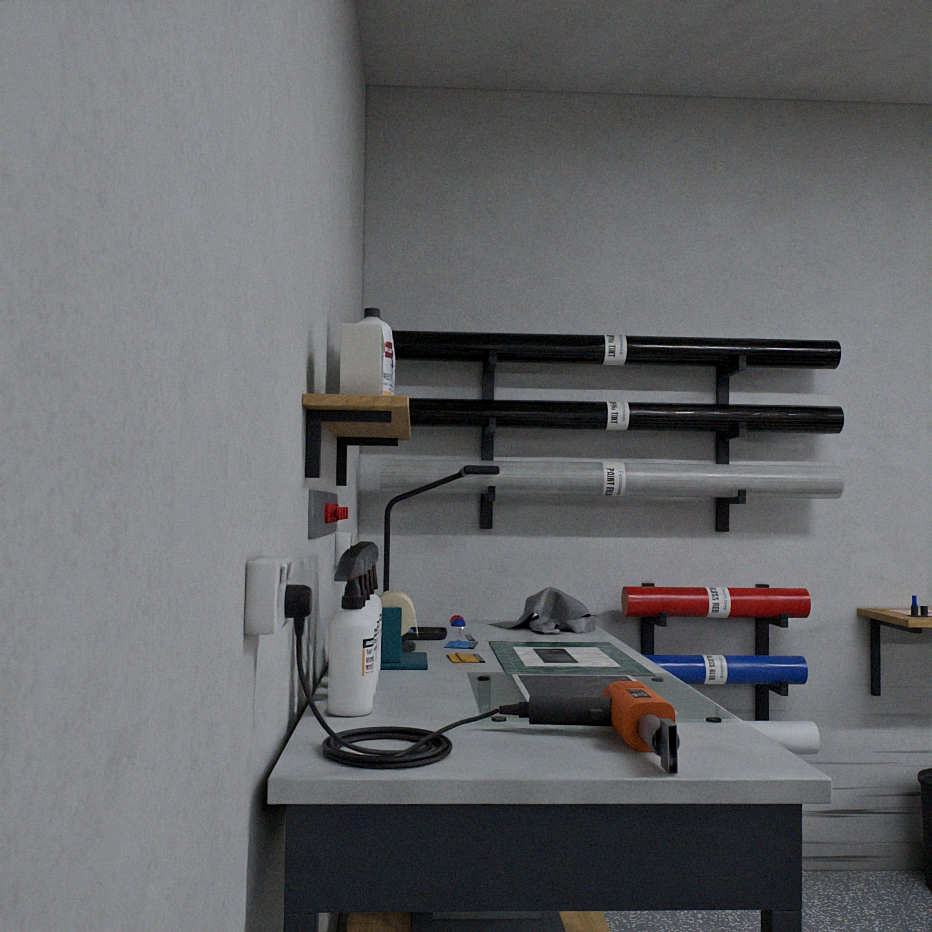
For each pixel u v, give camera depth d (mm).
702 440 3240
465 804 1156
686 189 3274
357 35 2777
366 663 1468
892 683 3236
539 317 3231
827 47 2935
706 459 3238
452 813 1155
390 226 3220
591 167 3261
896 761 3225
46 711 492
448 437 3199
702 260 3266
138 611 654
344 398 1569
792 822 1174
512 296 3230
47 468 489
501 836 1156
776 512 3242
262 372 1164
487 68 3106
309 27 1593
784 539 3239
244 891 1094
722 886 1166
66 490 516
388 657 1896
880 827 3213
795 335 3271
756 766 1208
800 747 3005
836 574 3242
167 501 727
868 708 3228
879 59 3008
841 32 2842
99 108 559
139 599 656
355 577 1491
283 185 1318
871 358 3280
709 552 3225
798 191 3292
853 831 3208
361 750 1158
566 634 2449
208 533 873
